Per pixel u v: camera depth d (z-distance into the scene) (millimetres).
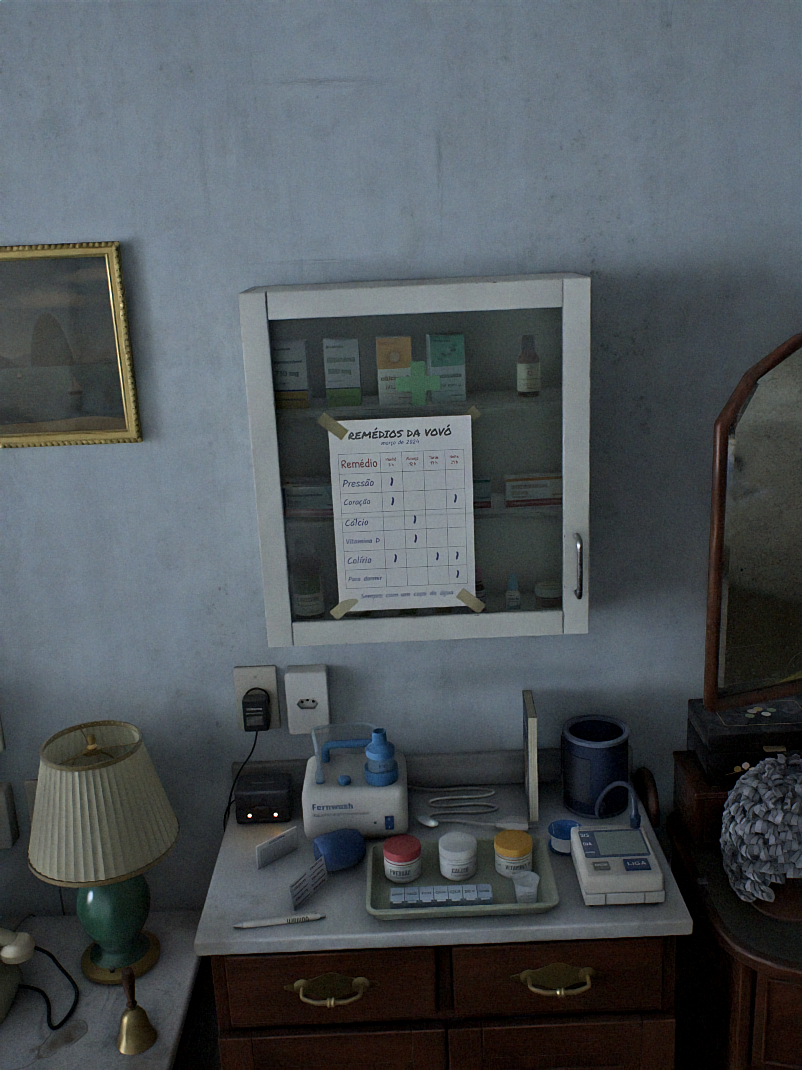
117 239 1636
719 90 1585
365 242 1641
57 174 1609
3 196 1617
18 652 1827
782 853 1509
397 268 1653
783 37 1565
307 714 1826
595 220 1635
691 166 1614
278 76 1573
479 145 1603
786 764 1596
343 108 1586
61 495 1749
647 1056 1578
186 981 1750
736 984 1564
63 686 1845
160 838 1694
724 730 1724
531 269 1655
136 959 1775
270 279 1655
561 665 1844
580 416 1551
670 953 1551
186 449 1730
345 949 1533
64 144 1597
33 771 1891
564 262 1652
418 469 1575
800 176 1620
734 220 1637
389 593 1630
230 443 1728
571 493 1584
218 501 1755
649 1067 1584
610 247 1647
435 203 1626
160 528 1767
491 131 1598
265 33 1557
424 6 1548
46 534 1768
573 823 1699
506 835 1630
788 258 1654
